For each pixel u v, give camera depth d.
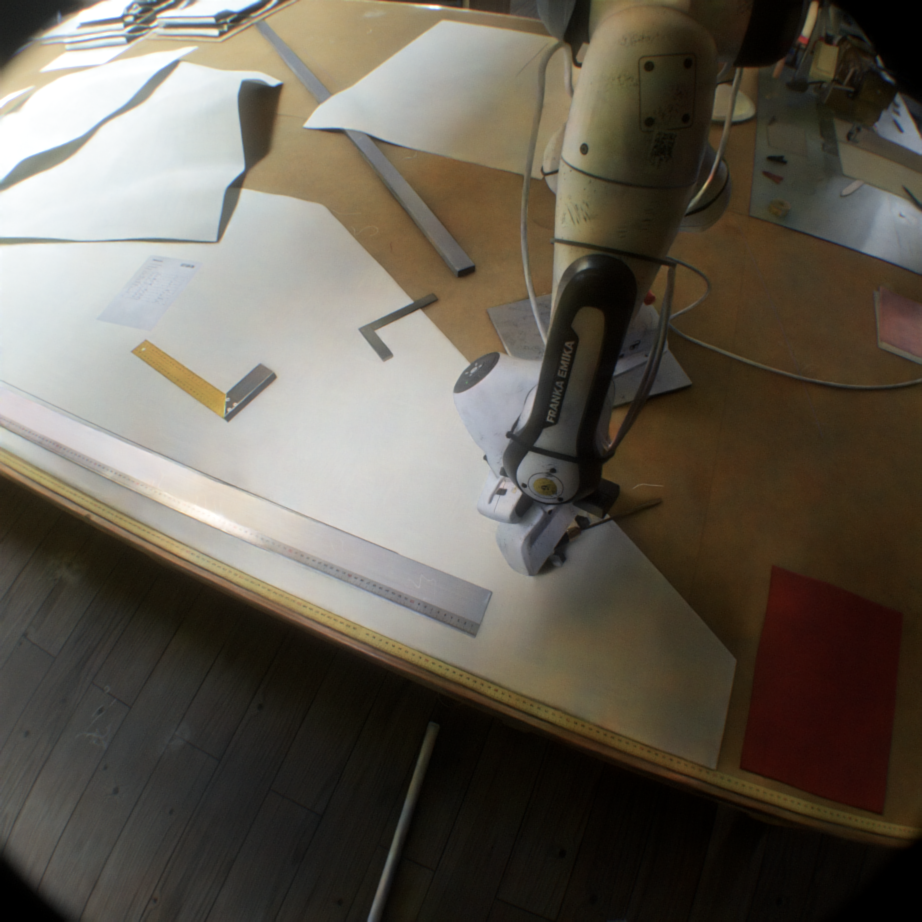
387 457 0.852
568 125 0.375
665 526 0.788
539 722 0.654
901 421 0.884
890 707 0.642
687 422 0.883
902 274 1.095
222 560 0.765
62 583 1.577
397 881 1.194
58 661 1.453
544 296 1.026
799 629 0.702
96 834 1.221
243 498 0.810
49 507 1.714
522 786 1.304
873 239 1.158
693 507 0.803
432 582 0.740
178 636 1.500
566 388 0.445
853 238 1.156
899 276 1.090
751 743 0.631
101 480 0.835
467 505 0.806
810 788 0.599
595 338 0.413
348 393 0.919
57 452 0.856
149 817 1.252
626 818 1.258
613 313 0.396
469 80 1.538
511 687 0.674
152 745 1.344
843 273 1.087
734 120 1.413
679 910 1.141
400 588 0.736
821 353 0.964
